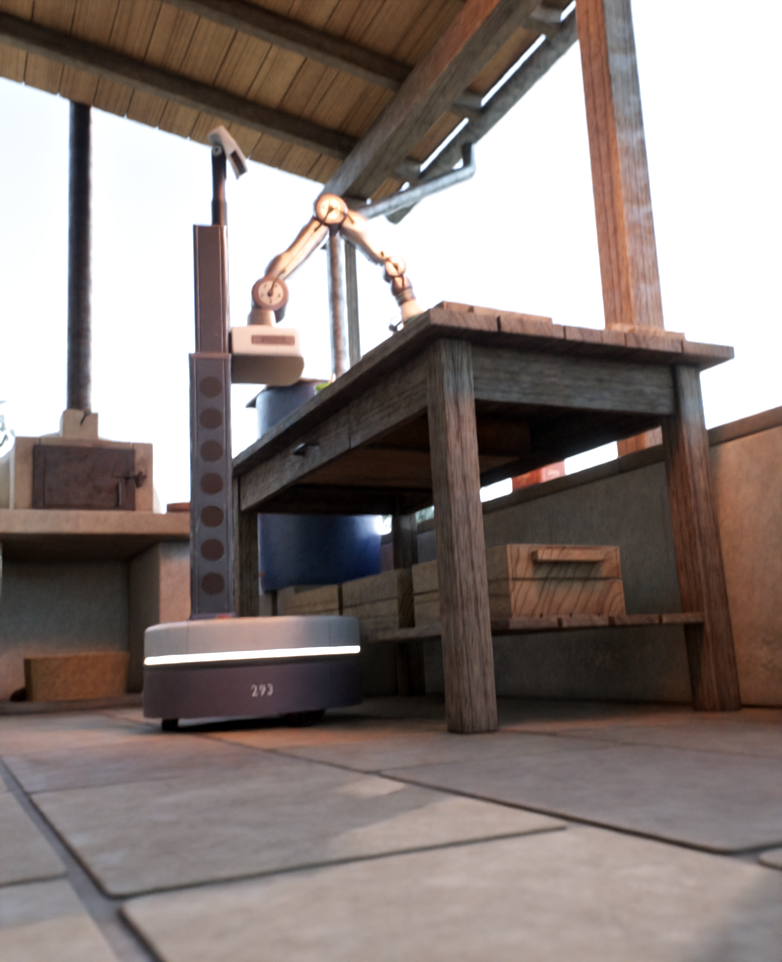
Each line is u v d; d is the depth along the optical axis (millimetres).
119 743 1866
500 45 3366
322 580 3285
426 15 3595
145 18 3737
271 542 3373
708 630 1917
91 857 741
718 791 904
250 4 3600
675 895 542
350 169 4289
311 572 3287
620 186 2549
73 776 1328
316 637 2058
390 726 1898
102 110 4345
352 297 4454
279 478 2654
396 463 2453
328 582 3288
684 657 2140
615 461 2384
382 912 536
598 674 2416
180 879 647
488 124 4064
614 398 1952
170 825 868
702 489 1987
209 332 2287
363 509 3227
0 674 4178
